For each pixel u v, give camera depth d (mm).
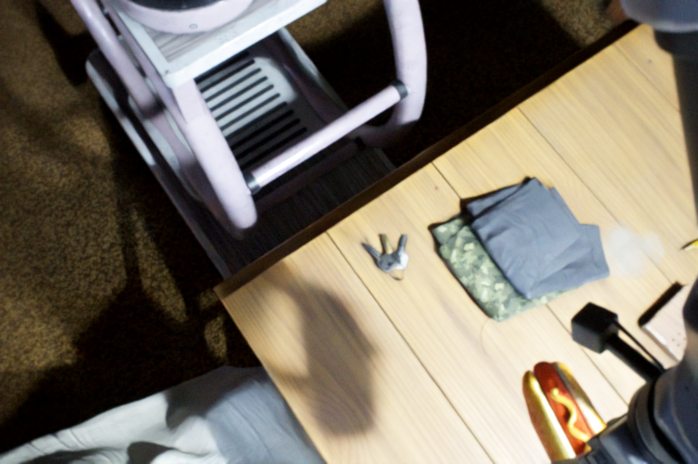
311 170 1276
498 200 873
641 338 833
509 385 811
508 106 974
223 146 834
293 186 1265
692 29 197
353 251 864
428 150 948
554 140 922
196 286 1608
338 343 825
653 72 961
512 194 881
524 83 1809
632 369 404
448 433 792
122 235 1647
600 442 423
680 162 914
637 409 392
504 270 826
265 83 1487
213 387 1194
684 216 888
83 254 1630
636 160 914
